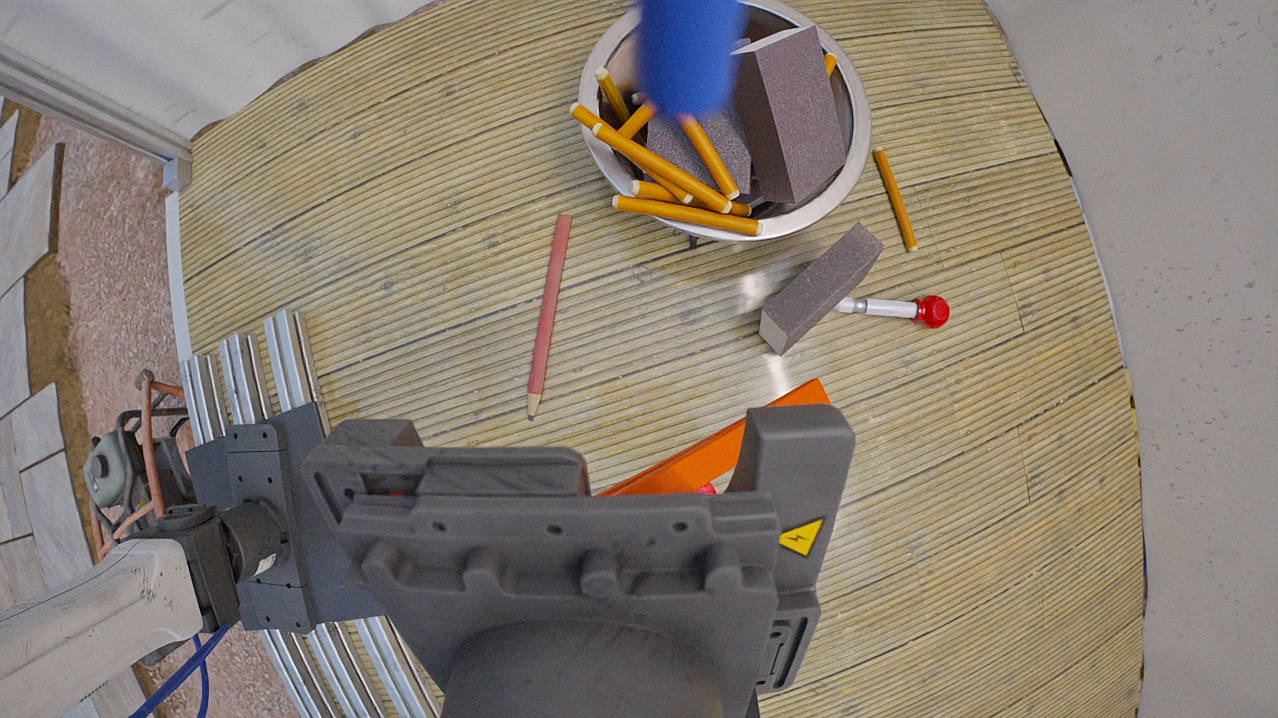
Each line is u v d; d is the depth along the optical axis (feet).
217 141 1.361
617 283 1.292
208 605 0.753
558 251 1.276
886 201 1.279
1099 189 1.160
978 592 1.222
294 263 1.326
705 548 0.248
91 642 0.408
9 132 4.139
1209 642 0.858
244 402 1.213
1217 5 0.529
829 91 0.911
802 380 1.267
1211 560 0.884
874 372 1.262
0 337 3.956
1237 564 0.780
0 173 4.111
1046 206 1.261
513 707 0.205
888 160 1.283
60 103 0.763
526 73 1.325
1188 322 0.934
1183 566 1.008
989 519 1.231
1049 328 1.247
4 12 0.500
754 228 0.992
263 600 1.135
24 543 3.812
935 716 1.206
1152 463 1.154
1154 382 1.117
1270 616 0.648
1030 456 1.234
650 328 1.285
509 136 1.318
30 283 3.985
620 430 1.277
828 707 1.223
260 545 1.024
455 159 1.320
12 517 3.842
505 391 1.290
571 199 1.305
